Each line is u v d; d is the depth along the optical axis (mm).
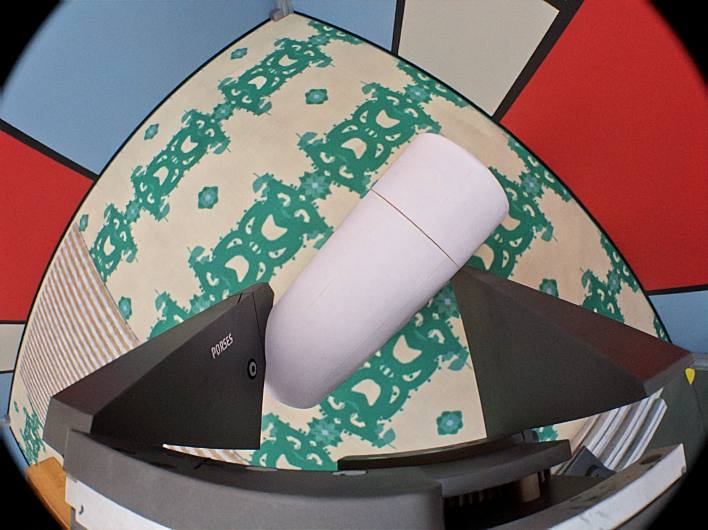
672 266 178
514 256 257
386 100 288
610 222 238
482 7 162
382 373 243
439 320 249
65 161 214
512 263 256
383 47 298
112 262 264
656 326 236
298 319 99
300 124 285
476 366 92
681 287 175
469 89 268
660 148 125
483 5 159
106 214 275
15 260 195
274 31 318
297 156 278
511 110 247
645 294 243
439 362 243
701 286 143
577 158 222
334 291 94
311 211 268
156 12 181
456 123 282
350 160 276
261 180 274
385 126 282
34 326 247
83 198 277
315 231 264
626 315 242
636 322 240
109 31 151
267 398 240
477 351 91
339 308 93
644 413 190
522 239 260
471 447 55
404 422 234
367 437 233
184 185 277
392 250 87
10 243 177
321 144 280
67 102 167
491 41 190
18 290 215
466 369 241
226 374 72
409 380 241
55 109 157
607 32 97
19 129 124
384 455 66
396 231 87
